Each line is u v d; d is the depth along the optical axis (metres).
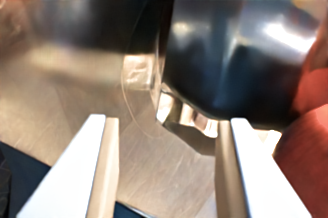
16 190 0.239
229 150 0.095
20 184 0.237
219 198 0.097
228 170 0.090
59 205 0.079
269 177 0.087
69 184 0.084
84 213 0.080
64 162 0.089
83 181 0.085
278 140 0.241
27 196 0.237
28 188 0.236
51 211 0.078
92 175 0.088
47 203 0.079
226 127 0.102
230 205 0.083
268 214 0.078
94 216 0.080
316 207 0.212
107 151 0.094
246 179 0.086
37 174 0.225
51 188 0.083
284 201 0.081
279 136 0.245
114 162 0.098
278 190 0.084
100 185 0.086
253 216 0.078
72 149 0.093
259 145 0.095
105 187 0.086
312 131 0.227
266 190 0.084
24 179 0.235
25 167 0.227
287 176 0.222
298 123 0.238
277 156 0.232
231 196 0.085
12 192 0.240
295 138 0.230
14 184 0.239
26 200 0.238
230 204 0.083
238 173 0.090
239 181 0.088
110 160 0.092
